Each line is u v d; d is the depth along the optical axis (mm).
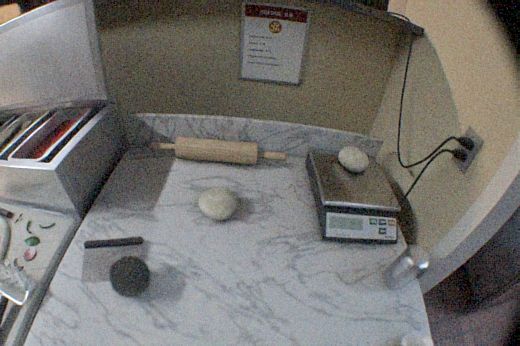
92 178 655
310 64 784
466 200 359
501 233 748
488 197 279
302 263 490
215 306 430
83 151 594
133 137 829
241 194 650
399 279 386
